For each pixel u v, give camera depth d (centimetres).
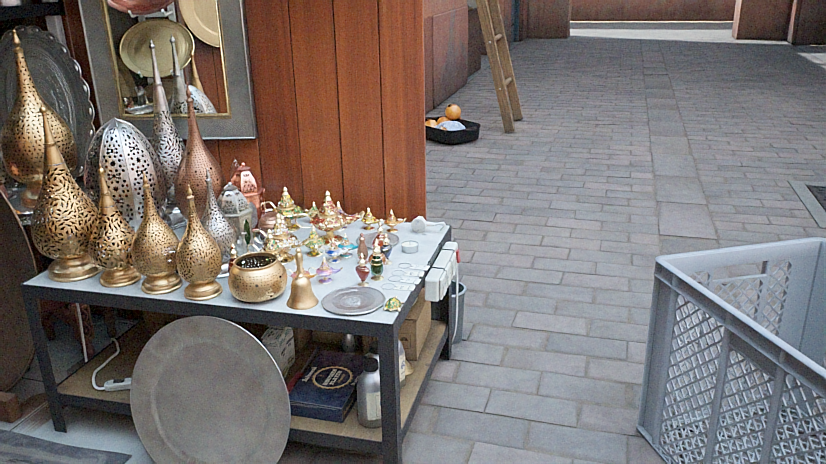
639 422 153.0
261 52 174.4
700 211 282.6
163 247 134.9
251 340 132.1
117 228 145.5
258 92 178.1
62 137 167.6
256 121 181.5
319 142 181.0
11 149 163.2
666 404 142.6
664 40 857.2
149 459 147.2
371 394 136.1
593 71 636.5
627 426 154.0
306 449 149.2
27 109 163.9
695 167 341.8
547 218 279.5
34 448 150.7
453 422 156.8
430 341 170.3
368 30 169.5
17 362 160.2
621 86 559.3
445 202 301.0
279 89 177.2
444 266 151.0
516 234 263.0
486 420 157.1
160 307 136.6
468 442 150.7
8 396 159.5
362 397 136.9
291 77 175.7
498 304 210.0
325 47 172.1
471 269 234.4
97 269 147.9
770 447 113.5
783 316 151.2
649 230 263.8
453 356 182.8
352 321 126.4
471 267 235.9
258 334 168.0
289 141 181.8
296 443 151.7
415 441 150.9
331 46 171.9
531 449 148.1
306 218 177.6
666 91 534.0
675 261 139.7
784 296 149.6
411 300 136.4
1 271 157.8
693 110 466.2
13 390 172.6
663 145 382.3
